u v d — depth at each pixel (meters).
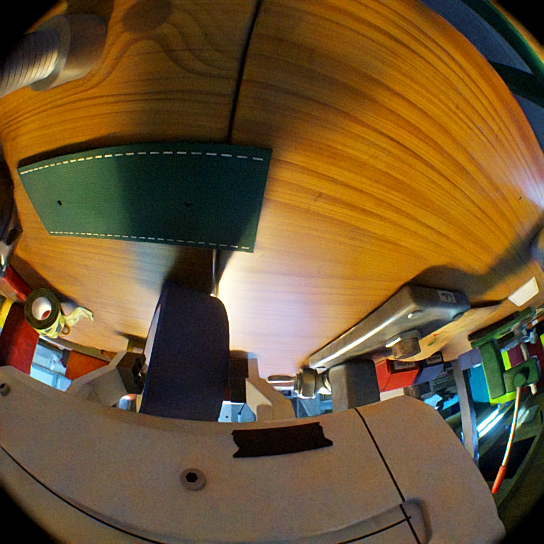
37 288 0.161
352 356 0.254
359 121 0.062
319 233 0.111
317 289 0.157
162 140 0.066
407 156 0.071
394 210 0.096
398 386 0.436
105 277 0.141
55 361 1.408
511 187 0.068
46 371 1.398
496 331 0.352
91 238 0.105
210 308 0.118
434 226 0.103
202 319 0.106
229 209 0.094
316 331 0.229
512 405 2.598
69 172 0.063
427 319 0.166
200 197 0.087
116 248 0.114
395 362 0.388
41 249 0.106
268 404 0.069
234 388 0.086
